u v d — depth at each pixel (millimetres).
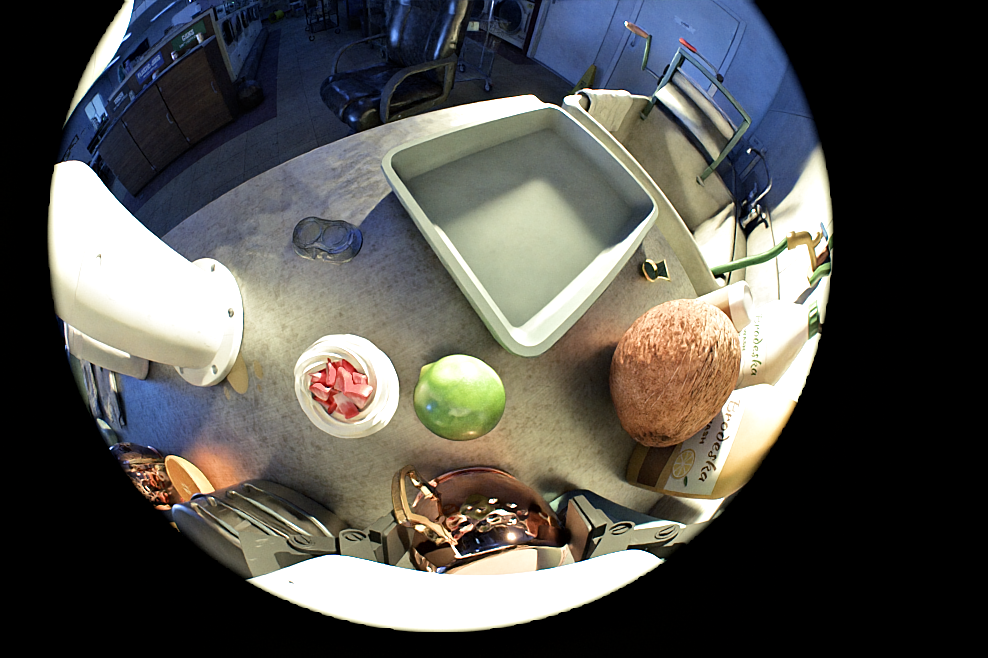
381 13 2382
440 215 219
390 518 56
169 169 1366
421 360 163
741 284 94
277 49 2725
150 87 673
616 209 246
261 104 1801
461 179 242
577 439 133
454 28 772
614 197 255
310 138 1541
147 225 1058
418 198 226
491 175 248
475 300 158
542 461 125
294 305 172
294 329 163
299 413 132
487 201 231
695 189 535
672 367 82
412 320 177
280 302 171
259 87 1682
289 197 220
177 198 1216
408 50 1009
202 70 1028
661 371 88
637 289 201
